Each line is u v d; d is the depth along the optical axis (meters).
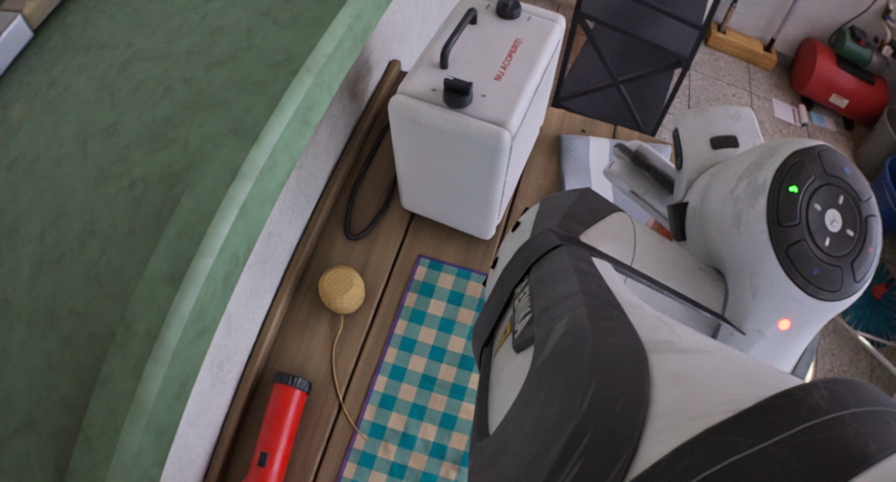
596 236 0.232
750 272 0.206
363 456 0.573
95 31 0.133
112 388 0.087
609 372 0.093
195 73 0.121
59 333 0.091
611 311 0.118
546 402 0.097
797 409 0.070
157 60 0.124
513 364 0.137
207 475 0.535
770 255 0.189
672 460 0.074
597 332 0.106
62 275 0.097
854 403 0.068
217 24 0.129
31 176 0.108
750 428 0.071
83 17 0.137
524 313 0.150
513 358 0.141
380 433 0.585
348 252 0.684
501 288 0.197
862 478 0.052
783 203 0.186
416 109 0.505
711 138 0.327
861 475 0.052
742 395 0.080
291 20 0.129
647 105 1.674
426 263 0.676
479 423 0.135
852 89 1.664
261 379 0.610
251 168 0.110
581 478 0.081
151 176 0.108
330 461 0.570
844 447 0.058
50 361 0.088
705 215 0.261
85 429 0.083
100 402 0.085
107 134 0.113
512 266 0.197
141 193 0.106
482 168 0.536
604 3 1.325
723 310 0.231
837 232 0.180
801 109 1.848
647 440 0.080
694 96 1.883
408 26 0.837
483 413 0.141
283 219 0.608
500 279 0.202
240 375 0.592
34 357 0.088
